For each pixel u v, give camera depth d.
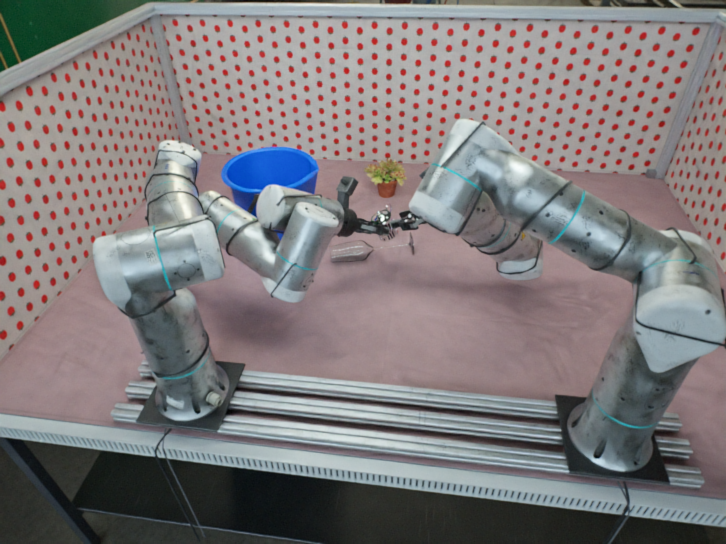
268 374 1.164
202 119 2.034
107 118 1.597
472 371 1.198
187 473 1.607
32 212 1.320
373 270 1.501
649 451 0.973
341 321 1.337
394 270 1.499
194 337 0.978
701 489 0.963
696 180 1.654
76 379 1.202
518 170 0.813
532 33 1.669
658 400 0.845
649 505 0.945
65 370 1.224
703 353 0.741
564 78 1.743
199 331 0.992
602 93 1.756
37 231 1.342
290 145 2.052
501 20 1.658
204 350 1.021
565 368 1.200
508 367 1.205
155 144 1.888
